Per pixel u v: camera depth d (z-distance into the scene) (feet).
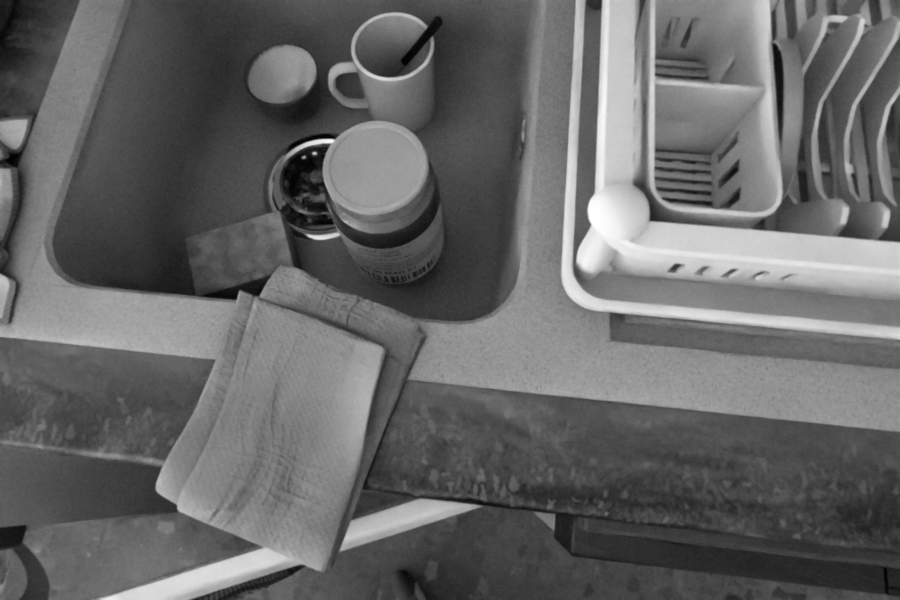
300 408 1.227
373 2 1.966
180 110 1.886
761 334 1.285
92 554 3.953
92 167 1.523
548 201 1.377
